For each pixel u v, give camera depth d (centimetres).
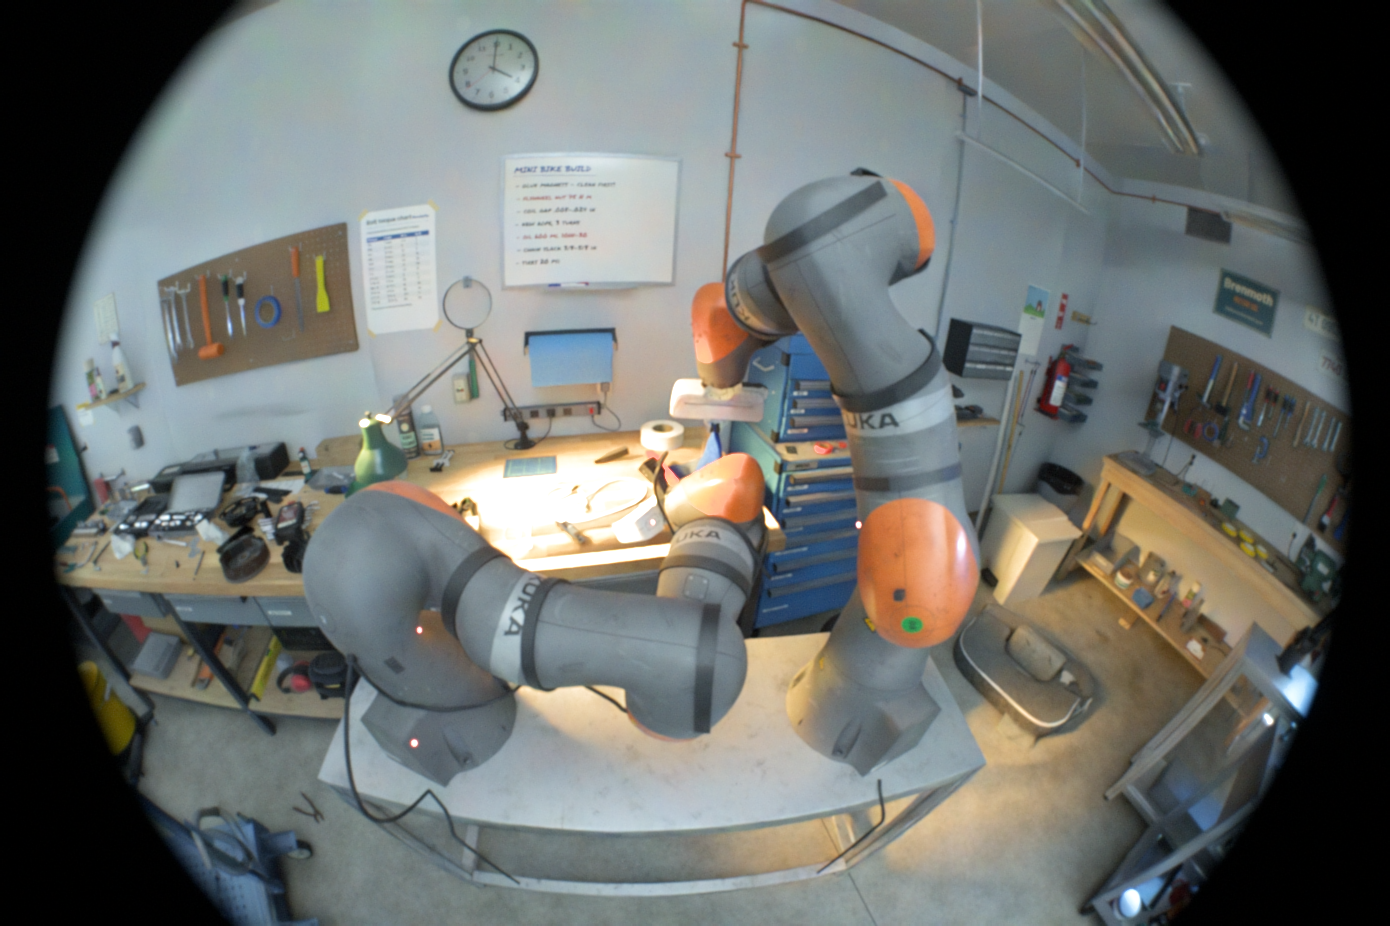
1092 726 131.9
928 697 57.2
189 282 83.1
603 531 113.4
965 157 154.2
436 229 118.0
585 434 165.9
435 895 78.2
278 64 63.4
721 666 41.8
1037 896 74.0
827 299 39.3
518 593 44.4
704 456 103.2
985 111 143.8
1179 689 132.7
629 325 154.5
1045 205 177.3
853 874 98.2
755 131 131.7
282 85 69.0
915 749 62.4
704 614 44.7
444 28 83.3
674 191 135.0
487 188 117.3
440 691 50.3
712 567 58.5
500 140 110.8
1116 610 197.5
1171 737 78.6
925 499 43.5
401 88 89.6
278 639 119.1
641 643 41.6
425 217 114.7
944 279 182.2
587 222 132.2
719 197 140.9
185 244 77.1
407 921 66.8
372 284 118.1
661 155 128.5
